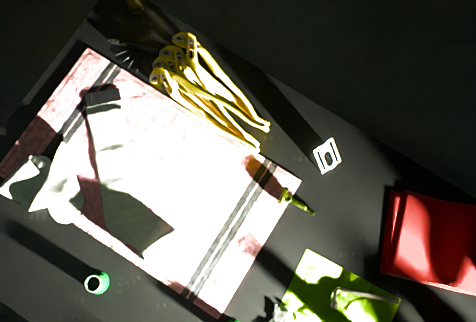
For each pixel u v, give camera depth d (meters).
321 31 1.853
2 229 0.811
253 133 0.843
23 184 0.814
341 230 0.807
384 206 0.815
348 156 0.834
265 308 0.782
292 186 0.819
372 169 0.828
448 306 0.781
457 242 0.782
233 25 1.861
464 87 1.802
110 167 0.825
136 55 0.875
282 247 0.802
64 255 0.801
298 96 0.857
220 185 0.820
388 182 0.824
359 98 1.796
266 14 1.869
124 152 0.829
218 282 0.786
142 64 0.871
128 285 0.790
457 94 1.796
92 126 0.841
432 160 1.745
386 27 1.854
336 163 0.820
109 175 0.822
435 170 1.737
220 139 0.837
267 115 0.850
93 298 0.787
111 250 0.802
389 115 1.781
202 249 0.798
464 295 0.785
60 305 0.785
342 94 1.799
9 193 0.814
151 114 0.847
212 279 0.787
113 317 0.780
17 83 1.815
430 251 0.793
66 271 0.796
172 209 0.812
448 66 1.820
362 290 0.786
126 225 0.804
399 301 0.783
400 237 0.799
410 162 0.831
